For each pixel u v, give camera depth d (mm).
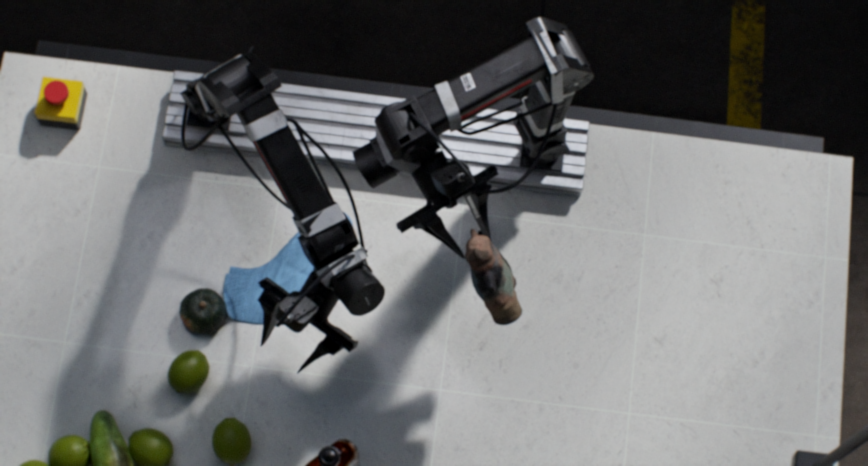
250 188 2755
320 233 2380
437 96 2336
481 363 2678
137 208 2737
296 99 2764
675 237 2757
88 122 2780
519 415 2654
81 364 2652
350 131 2750
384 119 2343
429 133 2314
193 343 2670
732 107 3699
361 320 2692
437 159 2415
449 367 2674
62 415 2625
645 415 2661
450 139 2760
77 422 2622
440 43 3721
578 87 2403
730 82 3718
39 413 2624
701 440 2652
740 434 2657
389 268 2721
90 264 2704
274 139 2336
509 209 2761
